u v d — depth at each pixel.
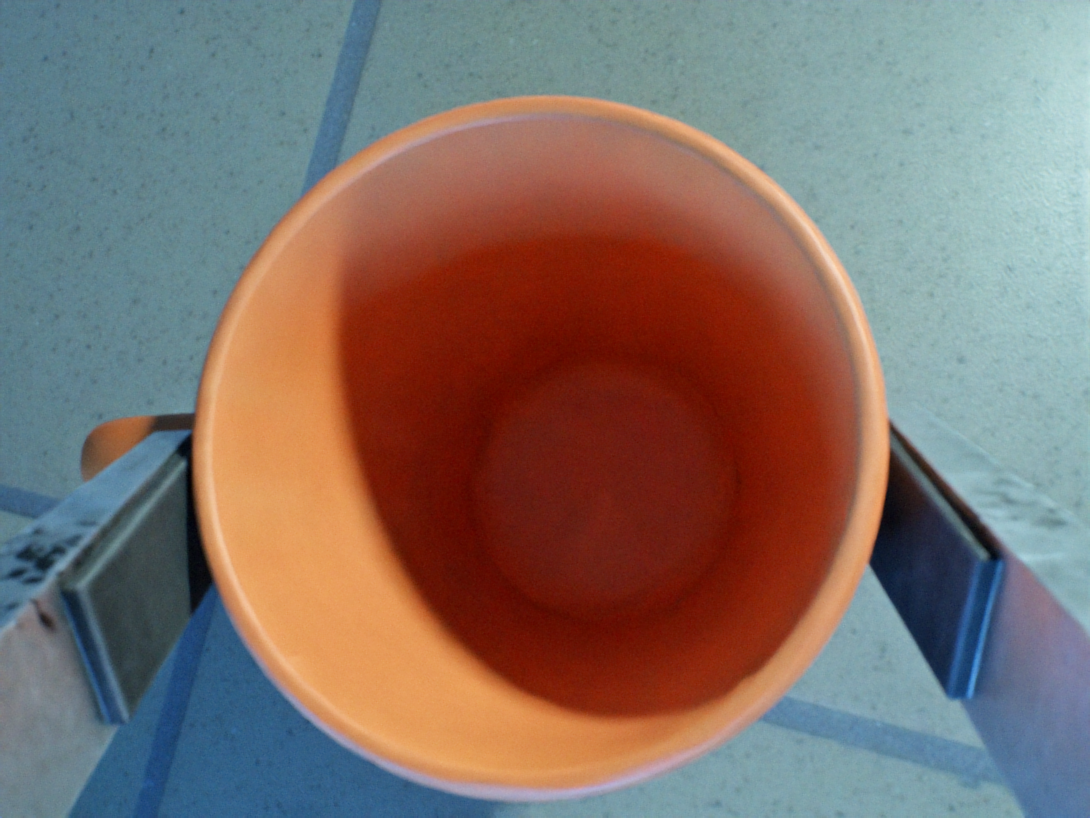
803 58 0.190
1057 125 0.177
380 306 0.126
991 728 0.077
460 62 0.207
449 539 0.160
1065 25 0.180
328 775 0.185
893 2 0.188
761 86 0.191
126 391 0.210
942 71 0.183
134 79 0.225
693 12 0.197
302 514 0.116
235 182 0.214
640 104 0.196
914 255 0.178
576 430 0.180
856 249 0.181
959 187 0.179
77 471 0.209
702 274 0.124
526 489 0.180
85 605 0.077
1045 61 0.180
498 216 0.121
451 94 0.206
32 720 0.072
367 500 0.136
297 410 0.117
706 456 0.173
